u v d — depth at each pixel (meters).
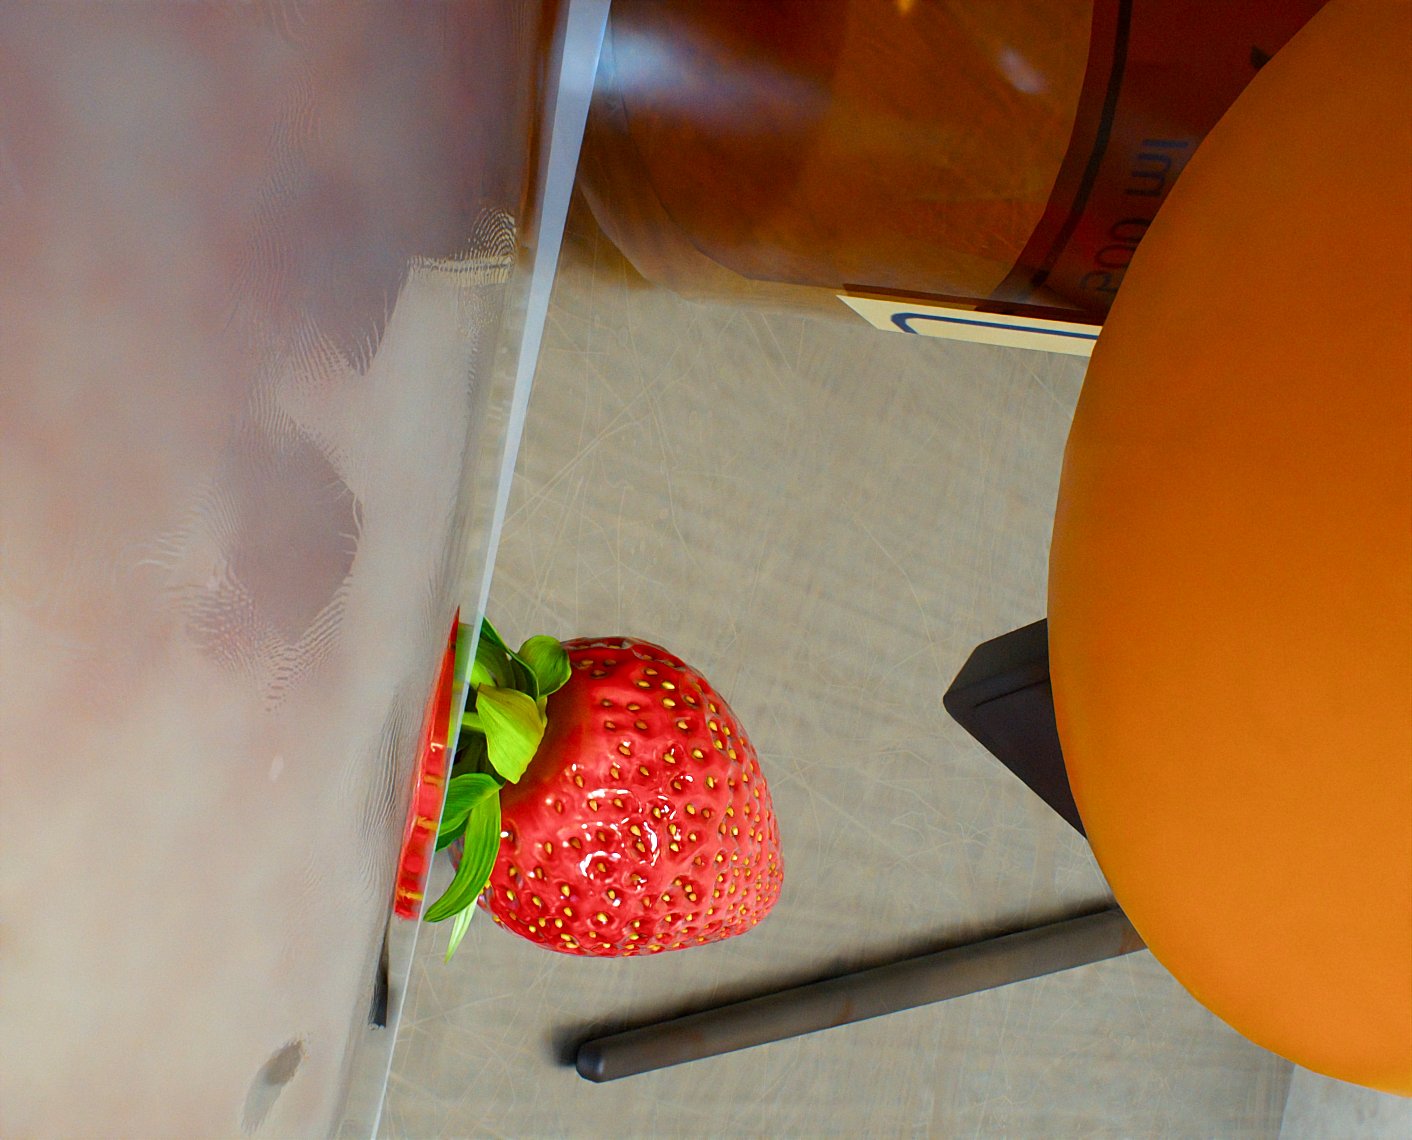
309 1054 0.123
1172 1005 0.435
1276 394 0.094
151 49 0.093
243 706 0.107
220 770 0.107
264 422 0.103
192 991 0.109
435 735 0.137
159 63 0.094
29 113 0.089
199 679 0.104
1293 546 0.092
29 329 0.091
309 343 0.105
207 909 0.109
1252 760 0.095
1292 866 0.094
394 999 0.238
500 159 0.124
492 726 0.207
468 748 0.225
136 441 0.096
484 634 0.217
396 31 0.108
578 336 0.245
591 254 0.245
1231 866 0.098
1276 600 0.092
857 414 0.298
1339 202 0.095
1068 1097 0.399
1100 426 0.108
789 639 0.293
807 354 0.285
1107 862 0.108
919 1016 0.344
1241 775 0.095
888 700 0.318
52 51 0.089
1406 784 0.087
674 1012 0.285
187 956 0.108
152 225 0.095
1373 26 0.103
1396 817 0.088
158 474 0.098
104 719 0.099
